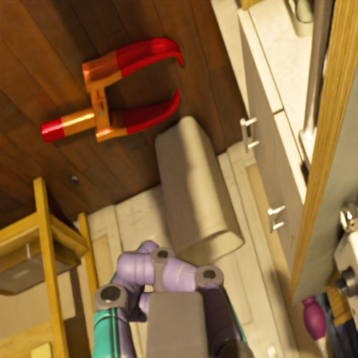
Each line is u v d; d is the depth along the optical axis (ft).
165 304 0.326
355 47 0.604
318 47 0.941
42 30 4.342
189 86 6.020
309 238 1.522
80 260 8.143
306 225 1.509
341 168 0.975
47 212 6.481
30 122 5.466
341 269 1.693
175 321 0.310
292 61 2.061
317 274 2.304
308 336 6.734
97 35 4.672
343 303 2.428
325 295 6.524
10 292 7.635
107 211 8.230
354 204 1.197
